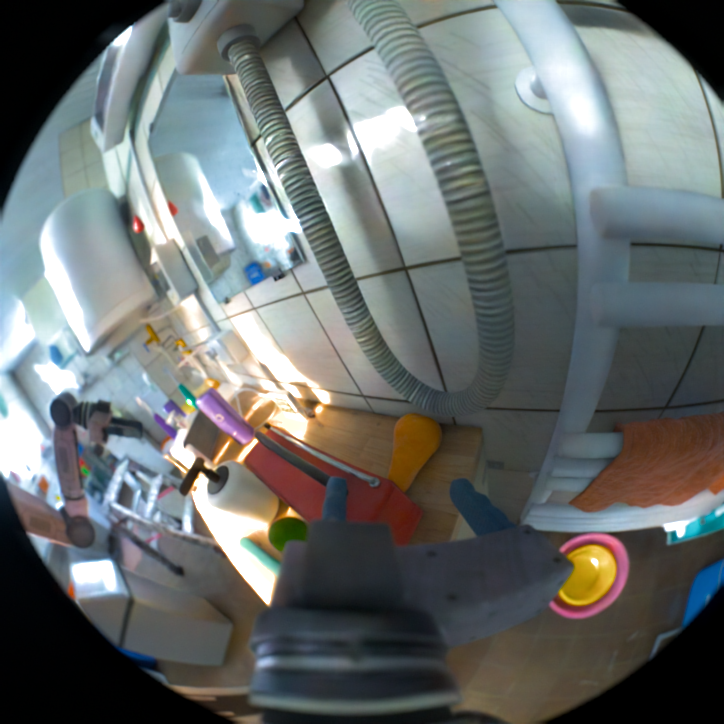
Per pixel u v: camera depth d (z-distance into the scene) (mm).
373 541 62
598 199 55
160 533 582
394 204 176
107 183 407
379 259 218
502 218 148
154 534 682
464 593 51
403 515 196
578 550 426
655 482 104
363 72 102
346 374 379
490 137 112
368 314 210
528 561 63
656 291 59
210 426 505
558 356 197
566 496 369
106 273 360
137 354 726
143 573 538
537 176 116
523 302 183
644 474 100
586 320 101
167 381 866
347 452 363
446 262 194
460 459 287
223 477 246
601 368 107
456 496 161
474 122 109
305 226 159
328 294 278
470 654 285
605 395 193
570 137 54
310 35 75
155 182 274
